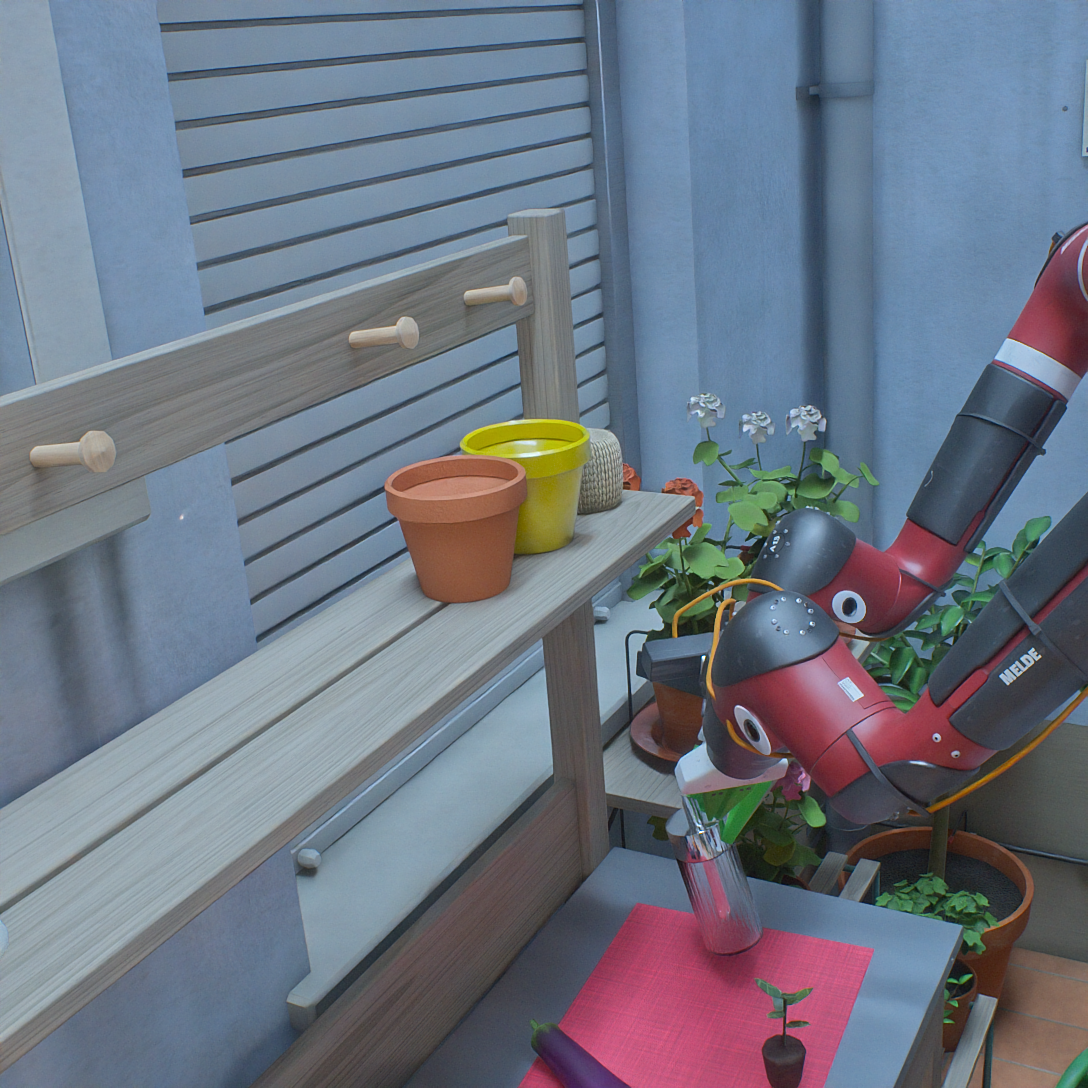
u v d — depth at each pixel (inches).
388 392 61.30
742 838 78.71
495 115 66.63
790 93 87.87
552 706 62.14
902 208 93.94
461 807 63.29
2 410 33.48
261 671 42.30
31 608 39.14
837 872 90.86
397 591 47.67
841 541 54.36
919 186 92.89
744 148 82.06
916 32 89.62
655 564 63.20
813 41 90.64
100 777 36.69
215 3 49.45
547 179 71.91
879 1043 51.83
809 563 53.87
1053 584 36.09
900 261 95.23
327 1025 48.07
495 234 67.74
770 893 61.39
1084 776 101.34
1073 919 105.68
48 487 34.98
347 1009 48.87
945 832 97.07
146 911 30.67
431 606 46.19
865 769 39.65
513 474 47.21
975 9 87.40
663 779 67.91
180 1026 46.47
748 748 44.40
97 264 39.93
